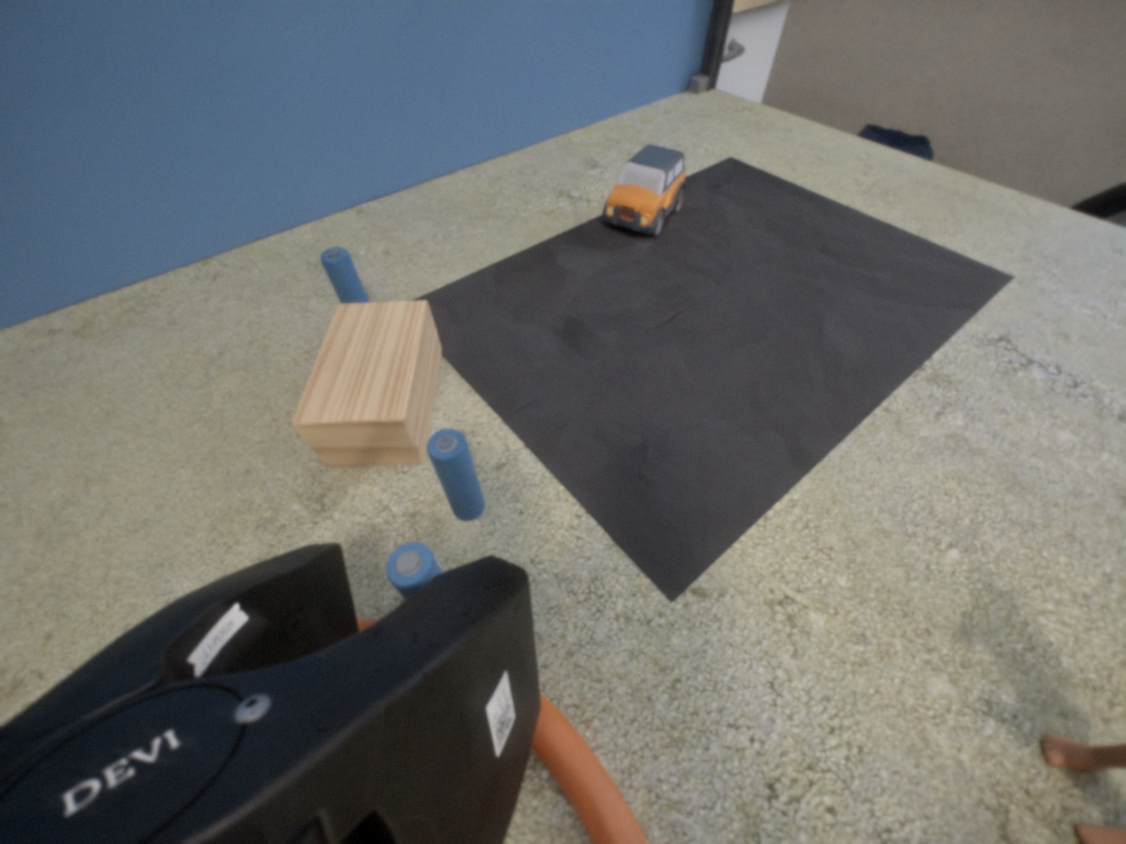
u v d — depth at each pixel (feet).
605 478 0.907
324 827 0.286
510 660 0.453
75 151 1.086
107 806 0.255
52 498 0.893
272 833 0.261
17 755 0.289
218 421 1.004
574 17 1.634
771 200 1.554
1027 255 1.351
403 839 0.336
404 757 0.328
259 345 1.149
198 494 0.896
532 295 1.257
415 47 1.388
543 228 1.465
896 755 0.637
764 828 0.593
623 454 0.940
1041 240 1.398
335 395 0.850
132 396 1.051
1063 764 0.623
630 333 1.160
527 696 0.504
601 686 0.691
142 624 0.406
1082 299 1.228
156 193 1.221
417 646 0.361
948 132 4.519
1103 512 0.855
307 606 0.523
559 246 1.399
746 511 0.861
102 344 1.157
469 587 0.456
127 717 0.311
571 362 1.101
